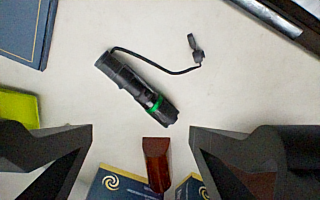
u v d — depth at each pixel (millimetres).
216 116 376
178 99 363
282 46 299
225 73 329
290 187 56
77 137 105
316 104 346
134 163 464
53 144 82
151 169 409
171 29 299
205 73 332
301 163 57
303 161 57
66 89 370
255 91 342
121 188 448
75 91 371
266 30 289
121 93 365
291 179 55
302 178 53
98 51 326
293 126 64
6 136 57
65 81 361
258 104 355
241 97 350
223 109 367
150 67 334
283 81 329
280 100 348
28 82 368
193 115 379
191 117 382
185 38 304
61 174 96
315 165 58
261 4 387
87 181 515
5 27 302
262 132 67
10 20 296
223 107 364
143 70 338
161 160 395
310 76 320
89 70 345
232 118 376
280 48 301
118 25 301
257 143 69
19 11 288
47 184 91
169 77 341
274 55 307
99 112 393
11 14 292
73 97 378
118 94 367
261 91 341
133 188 459
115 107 383
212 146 100
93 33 311
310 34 830
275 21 400
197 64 324
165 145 401
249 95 347
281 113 361
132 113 388
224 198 91
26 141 66
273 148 62
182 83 345
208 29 294
